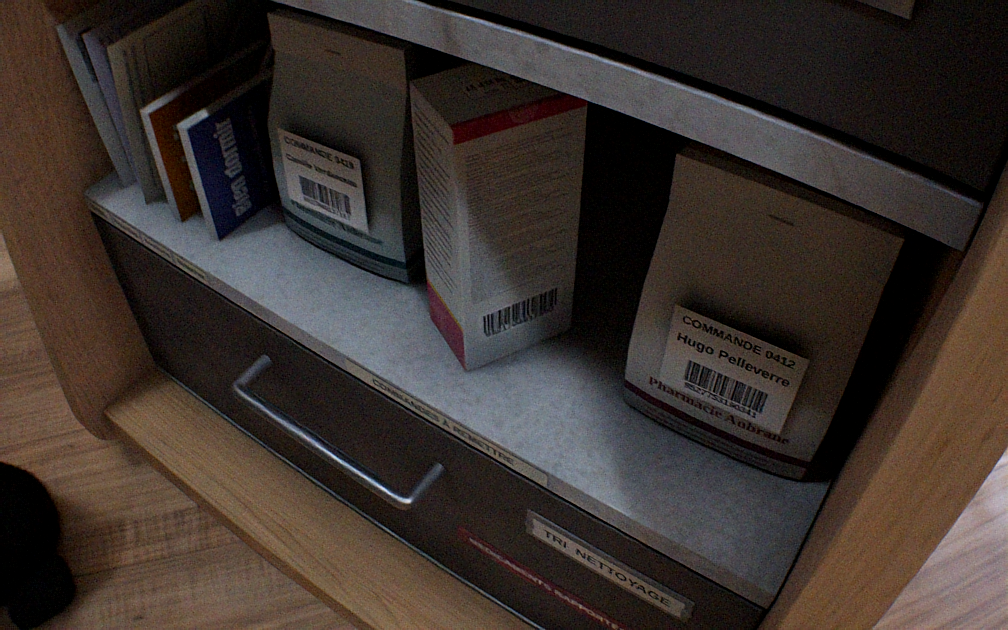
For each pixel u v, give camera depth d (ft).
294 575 2.131
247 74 1.922
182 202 1.919
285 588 2.345
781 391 1.273
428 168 1.381
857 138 0.757
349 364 1.661
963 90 0.633
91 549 2.403
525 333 1.627
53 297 2.106
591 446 1.494
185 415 2.433
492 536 1.776
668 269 1.312
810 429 1.312
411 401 1.597
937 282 1.011
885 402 1.030
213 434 2.385
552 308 1.617
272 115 1.693
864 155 0.738
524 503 1.586
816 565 0.854
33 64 1.752
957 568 2.337
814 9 0.677
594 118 2.253
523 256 1.475
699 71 0.791
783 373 1.248
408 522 2.028
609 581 1.586
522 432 1.517
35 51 1.741
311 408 1.940
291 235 1.909
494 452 1.525
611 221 1.939
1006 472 2.582
